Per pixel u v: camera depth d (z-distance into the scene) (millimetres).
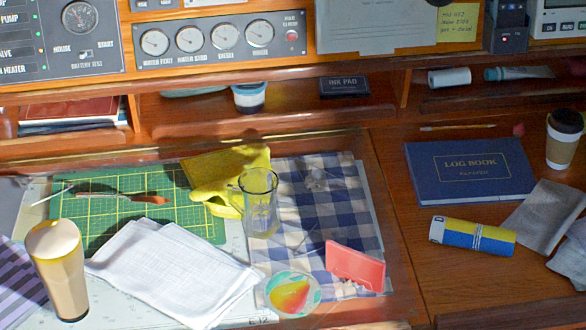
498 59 1577
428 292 1377
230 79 1529
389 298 1369
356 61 1546
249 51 1513
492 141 1635
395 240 1466
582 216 1500
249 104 1718
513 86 1799
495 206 1525
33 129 1696
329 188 1562
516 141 1634
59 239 1233
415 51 1558
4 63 1461
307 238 1468
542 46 1580
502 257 1431
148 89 1518
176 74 1521
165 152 1650
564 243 1443
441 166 1582
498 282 1389
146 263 1412
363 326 1294
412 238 1469
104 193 1542
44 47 1456
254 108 1727
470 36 1556
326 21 1473
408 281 1396
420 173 1569
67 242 1233
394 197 1547
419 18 1490
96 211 1522
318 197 1545
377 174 1594
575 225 1476
